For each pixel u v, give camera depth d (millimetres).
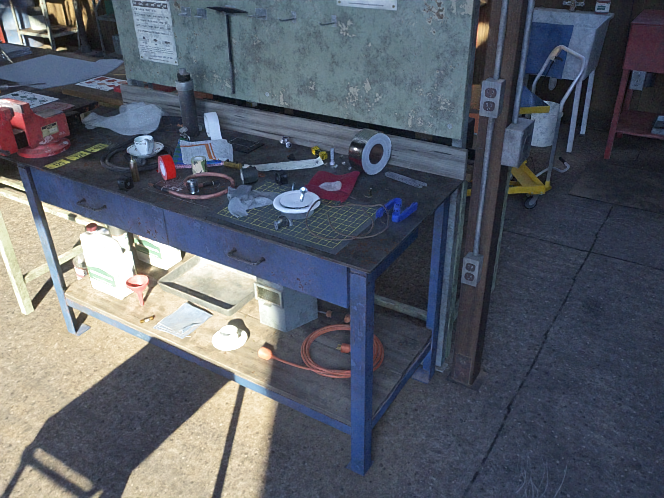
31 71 3524
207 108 2475
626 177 3999
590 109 4721
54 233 3542
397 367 2188
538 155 4366
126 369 2536
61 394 2420
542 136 4458
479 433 2204
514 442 2166
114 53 6771
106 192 2121
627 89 4520
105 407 2354
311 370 2184
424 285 3009
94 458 2146
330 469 2084
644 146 4466
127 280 2497
